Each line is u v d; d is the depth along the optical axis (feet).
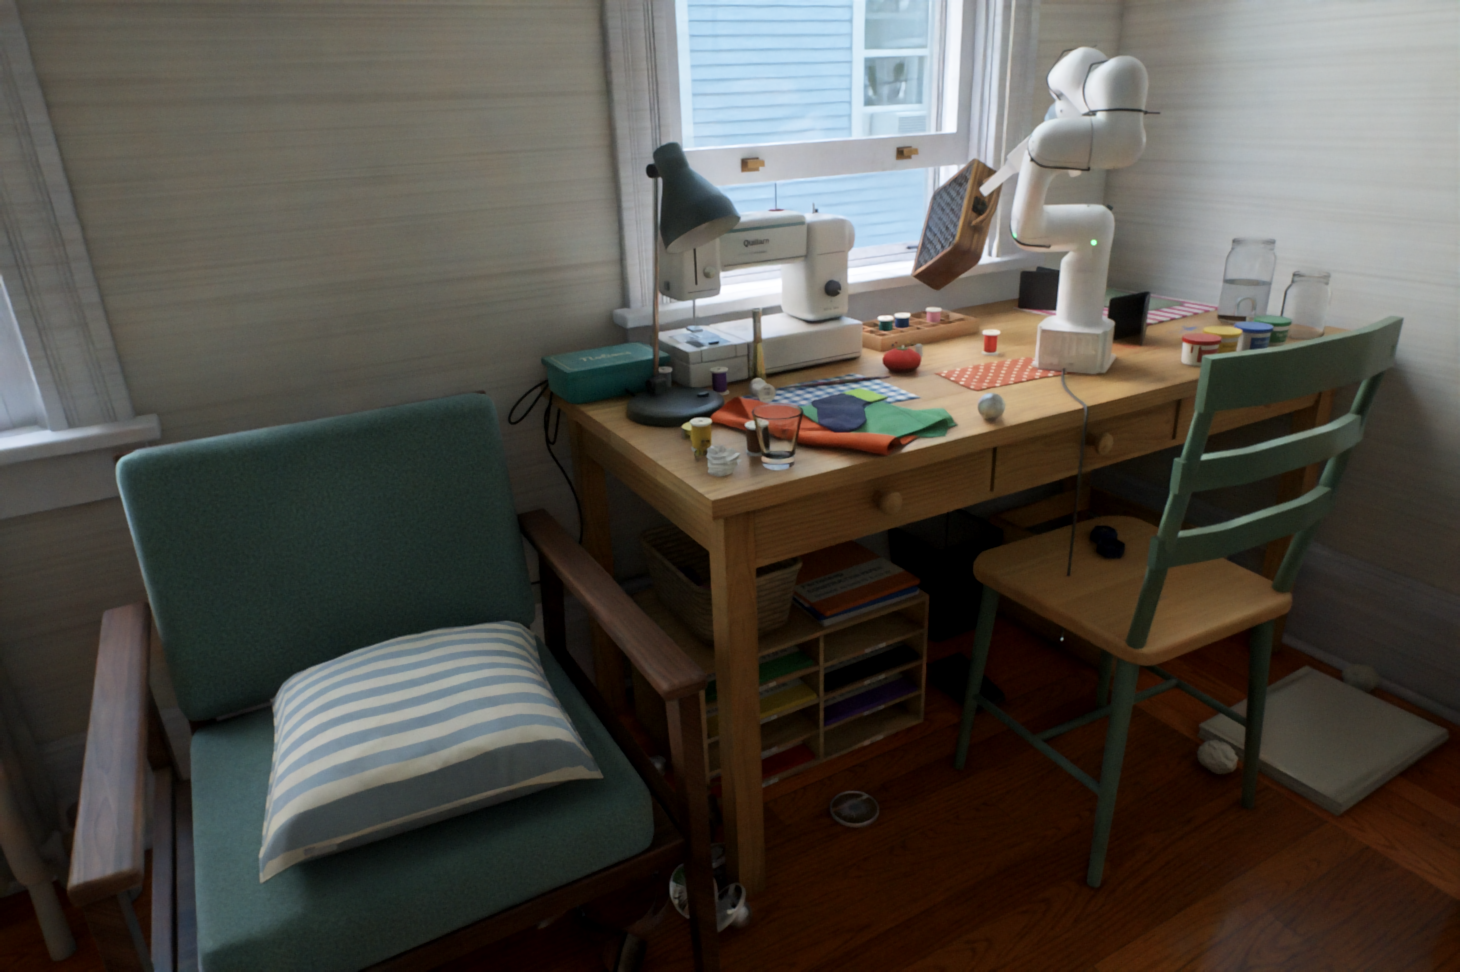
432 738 3.776
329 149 5.057
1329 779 5.698
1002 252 7.505
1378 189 6.093
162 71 4.605
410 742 3.751
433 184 5.364
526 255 5.746
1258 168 6.741
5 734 4.758
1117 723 4.805
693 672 3.825
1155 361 5.800
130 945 3.099
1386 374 6.292
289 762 3.721
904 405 5.187
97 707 3.757
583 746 4.051
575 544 4.978
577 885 4.002
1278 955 4.689
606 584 4.552
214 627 4.440
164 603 4.348
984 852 5.394
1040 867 5.275
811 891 5.179
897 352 5.749
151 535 4.297
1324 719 6.225
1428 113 5.762
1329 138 6.285
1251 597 5.007
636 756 4.733
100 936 3.043
